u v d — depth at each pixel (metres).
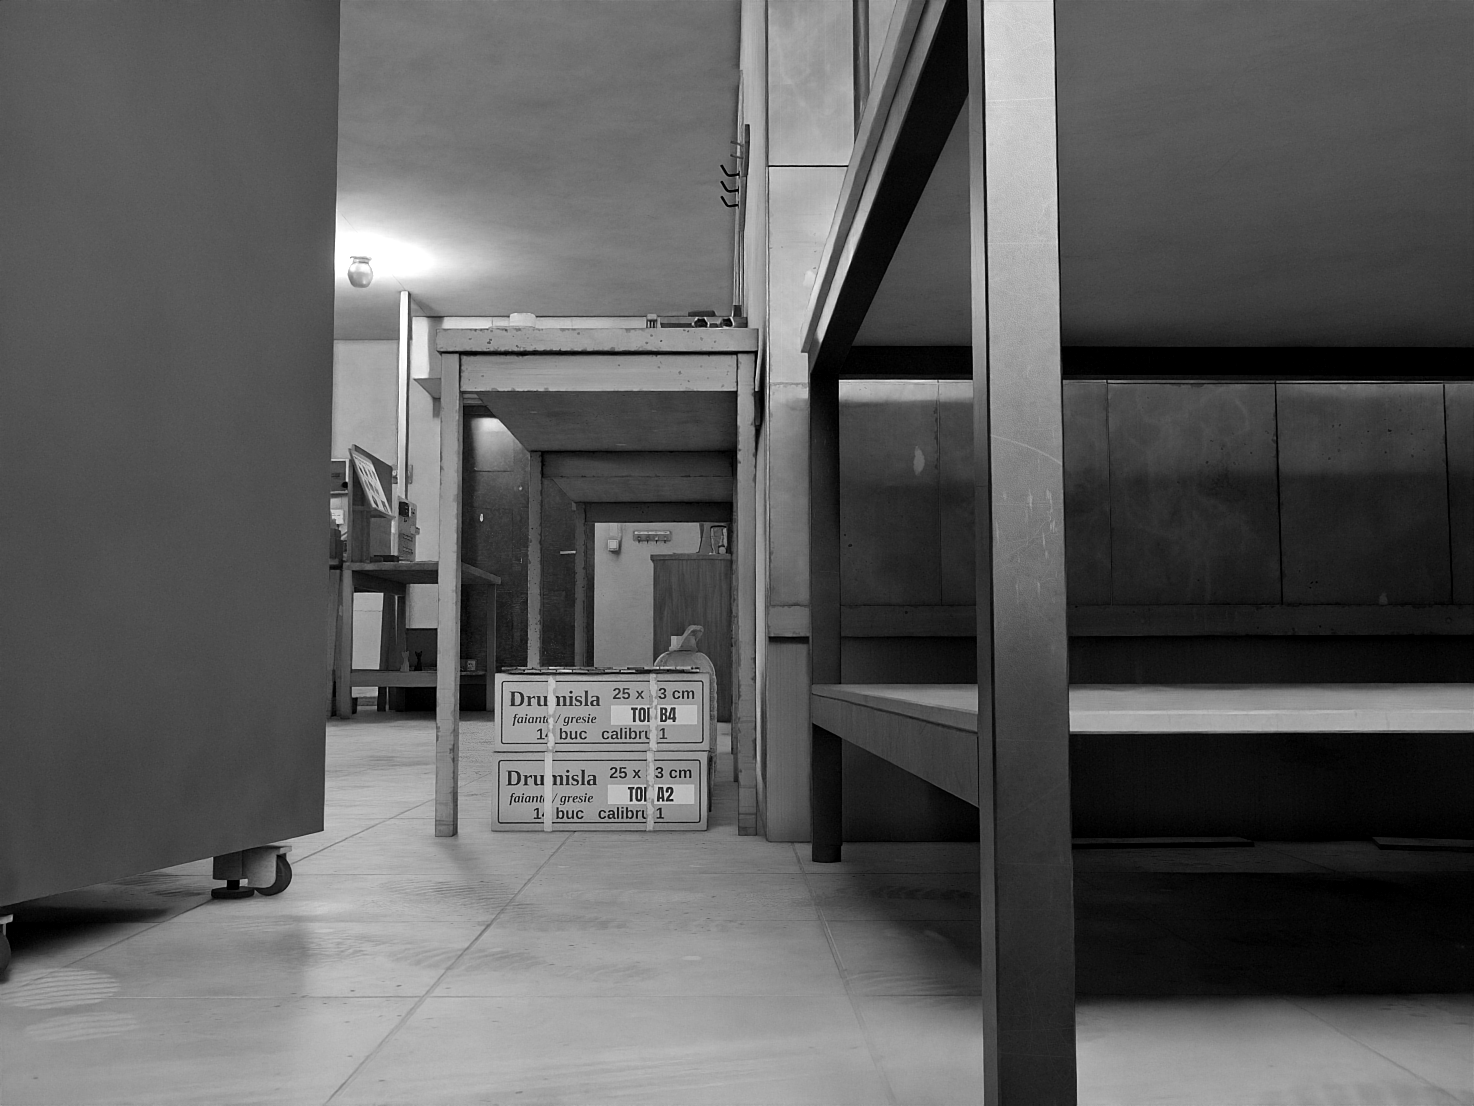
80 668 1.249
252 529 1.531
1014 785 0.715
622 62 5.478
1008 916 0.710
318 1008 1.085
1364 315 1.778
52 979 1.189
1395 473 2.138
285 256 1.610
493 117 6.023
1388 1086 0.878
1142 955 1.278
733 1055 0.952
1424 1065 0.925
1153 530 2.129
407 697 8.442
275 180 1.591
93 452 1.272
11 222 1.173
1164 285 1.636
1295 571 2.125
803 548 2.124
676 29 5.195
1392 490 2.136
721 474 3.258
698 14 5.076
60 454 1.228
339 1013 1.070
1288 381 2.147
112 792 1.290
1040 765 0.716
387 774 3.454
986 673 0.732
